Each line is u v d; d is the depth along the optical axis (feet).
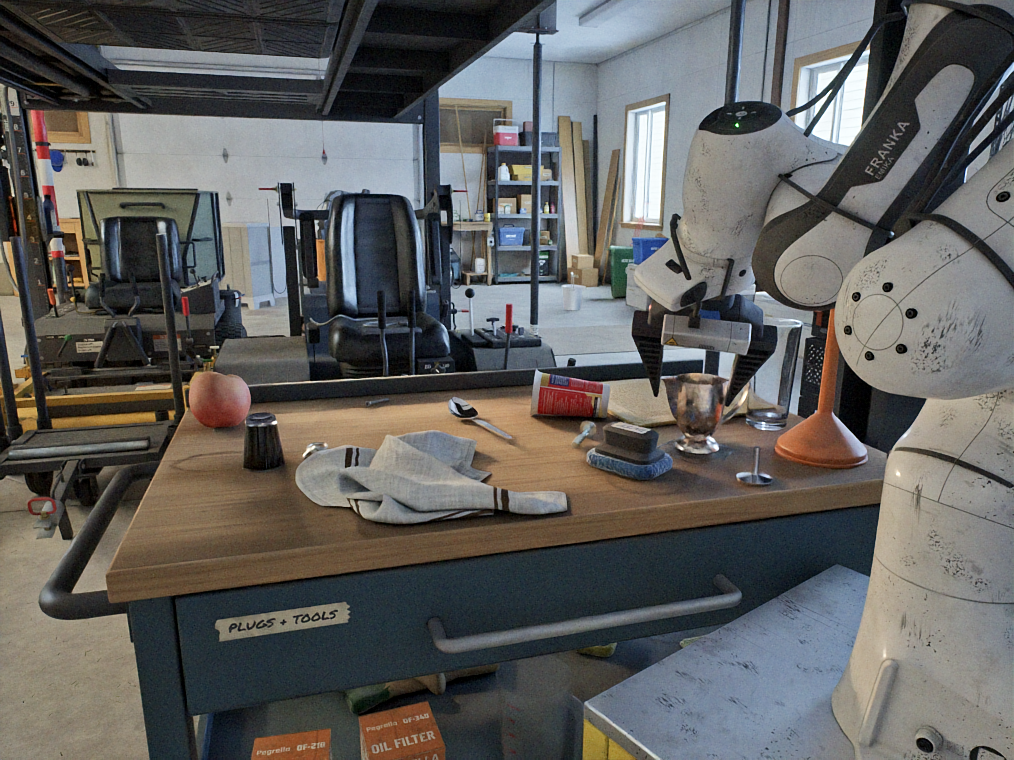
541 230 35.659
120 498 3.129
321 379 9.310
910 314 1.405
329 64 9.749
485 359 8.976
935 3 1.669
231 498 2.576
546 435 3.293
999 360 1.421
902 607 1.755
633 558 2.567
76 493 9.182
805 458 2.947
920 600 1.715
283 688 2.305
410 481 2.472
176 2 6.519
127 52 29.111
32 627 6.714
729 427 3.431
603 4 23.793
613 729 1.925
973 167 15.943
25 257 13.031
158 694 2.221
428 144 15.921
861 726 1.822
